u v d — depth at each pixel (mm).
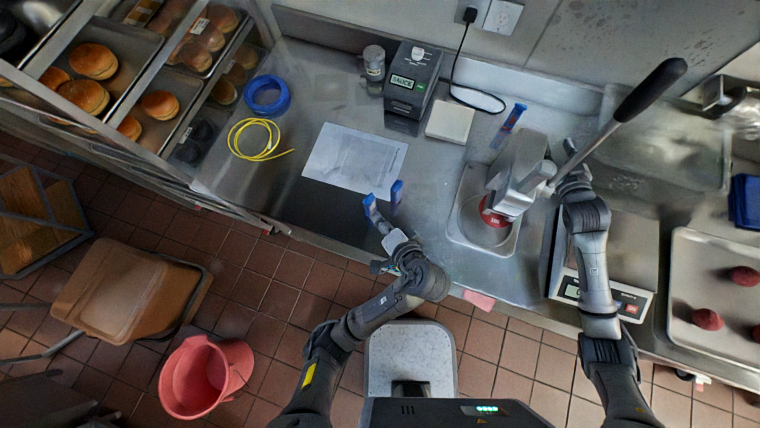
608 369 523
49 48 552
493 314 1589
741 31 606
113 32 801
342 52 1012
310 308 1621
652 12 628
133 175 1326
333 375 535
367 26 915
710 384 1467
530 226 810
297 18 952
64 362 1566
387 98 877
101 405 1500
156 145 880
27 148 1975
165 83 950
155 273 1244
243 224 1777
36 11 601
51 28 554
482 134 902
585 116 913
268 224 1585
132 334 1187
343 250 1491
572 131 898
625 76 777
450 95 948
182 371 1364
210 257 1720
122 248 1277
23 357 1477
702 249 780
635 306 696
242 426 1458
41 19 594
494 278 770
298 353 1553
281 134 918
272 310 1622
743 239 786
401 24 867
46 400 1312
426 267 482
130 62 767
